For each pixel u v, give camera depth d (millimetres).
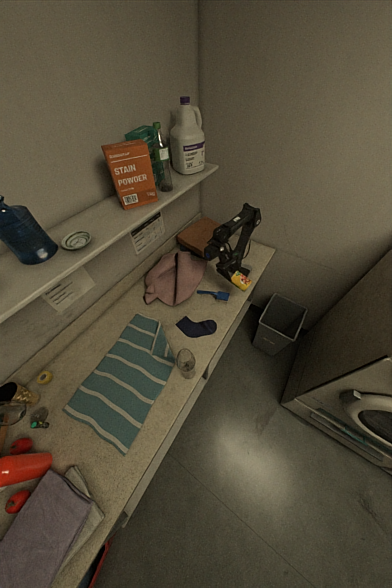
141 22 703
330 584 1074
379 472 1348
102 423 806
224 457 1409
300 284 1580
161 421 811
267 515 1233
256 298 2012
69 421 815
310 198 1124
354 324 1013
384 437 965
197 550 1152
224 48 903
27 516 591
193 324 1084
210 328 1066
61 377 924
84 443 769
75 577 576
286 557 1132
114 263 1078
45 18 515
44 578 521
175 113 1000
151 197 820
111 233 704
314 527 1200
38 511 597
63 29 550
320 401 1154
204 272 1244
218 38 891
